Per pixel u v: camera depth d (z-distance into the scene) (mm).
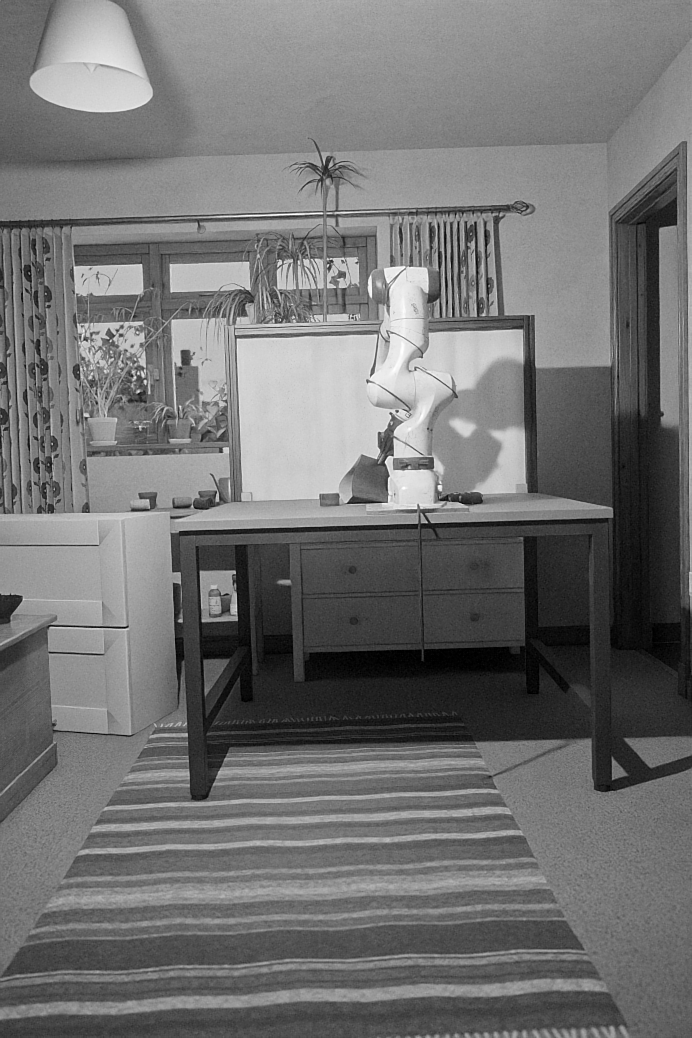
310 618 3725
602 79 3439
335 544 3706
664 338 4207
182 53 3111
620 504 4114
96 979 1612
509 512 2379
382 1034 1438
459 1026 1450
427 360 3427
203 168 4164
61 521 3079
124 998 1553
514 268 4189
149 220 4083
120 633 3041
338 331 3377
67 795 2530
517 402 3430
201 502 3850
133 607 3087
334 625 3727
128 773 2693
